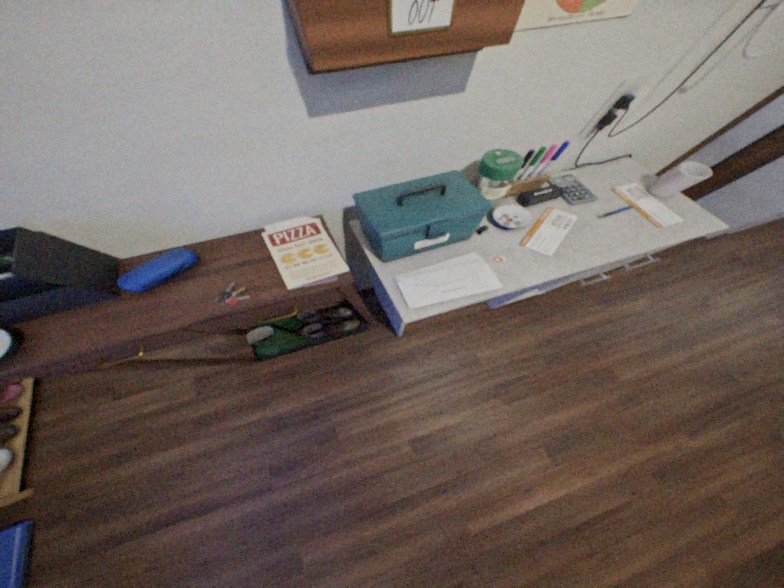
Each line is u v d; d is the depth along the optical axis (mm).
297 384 1096
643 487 935
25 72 227
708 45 426
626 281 1338
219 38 243
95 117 273
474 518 893
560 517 895
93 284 401
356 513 898
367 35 237
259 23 241
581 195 604
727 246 1446
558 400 1070
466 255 530
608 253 540
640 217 587
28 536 852
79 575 824
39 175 311
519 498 919
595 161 692
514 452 984
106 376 1109
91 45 223
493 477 948
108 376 1109
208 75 267
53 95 246
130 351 482
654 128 622
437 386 1094
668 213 591
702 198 1409
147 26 222
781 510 906
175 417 1036
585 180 644
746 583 821
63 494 920
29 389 1036
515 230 568
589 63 391
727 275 1357
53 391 1080
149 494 921
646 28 364
